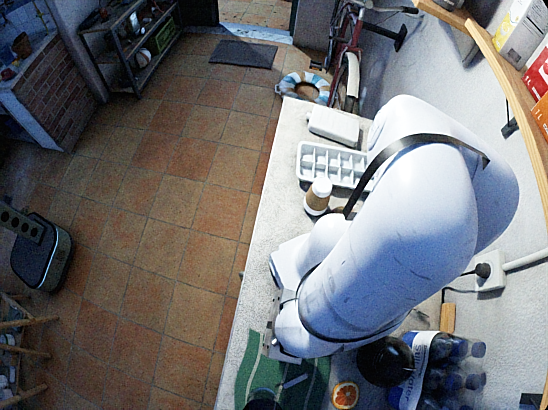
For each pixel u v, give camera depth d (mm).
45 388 1010
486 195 147
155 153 1732
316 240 347
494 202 146
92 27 1267
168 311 1347
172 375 1207
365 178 149
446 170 111
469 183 111
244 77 2056
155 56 2038
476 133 559
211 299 1390
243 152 1760
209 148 1762
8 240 1393
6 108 1179
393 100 176
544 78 208
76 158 1698
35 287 1074
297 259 485
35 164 1666
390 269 123
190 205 1596
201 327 1326
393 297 131
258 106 1930
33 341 1147
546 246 274
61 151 1723
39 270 1112
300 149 672
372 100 1642
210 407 1152
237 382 482
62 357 1149
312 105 781
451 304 525
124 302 1341
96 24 1280
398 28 1207
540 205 305
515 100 235
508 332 323
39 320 1050
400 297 128
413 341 455
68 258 1328
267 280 575
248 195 1640
